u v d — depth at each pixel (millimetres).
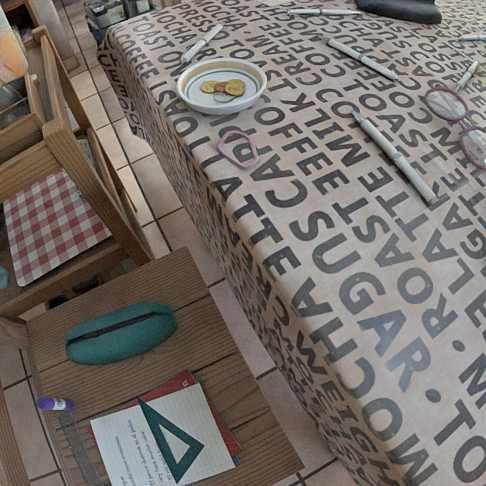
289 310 241
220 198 285
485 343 209
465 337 213
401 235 257
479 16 503
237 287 429
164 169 657
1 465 320
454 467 167
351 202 274
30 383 911
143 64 391
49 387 502
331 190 281
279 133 316
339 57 387
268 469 436
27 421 849
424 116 329
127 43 428
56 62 617
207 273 1085
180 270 605
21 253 640
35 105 375
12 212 697
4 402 398
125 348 505
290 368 347
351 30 429
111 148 1390
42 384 504
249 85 346
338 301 231
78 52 1903
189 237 1153
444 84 362
